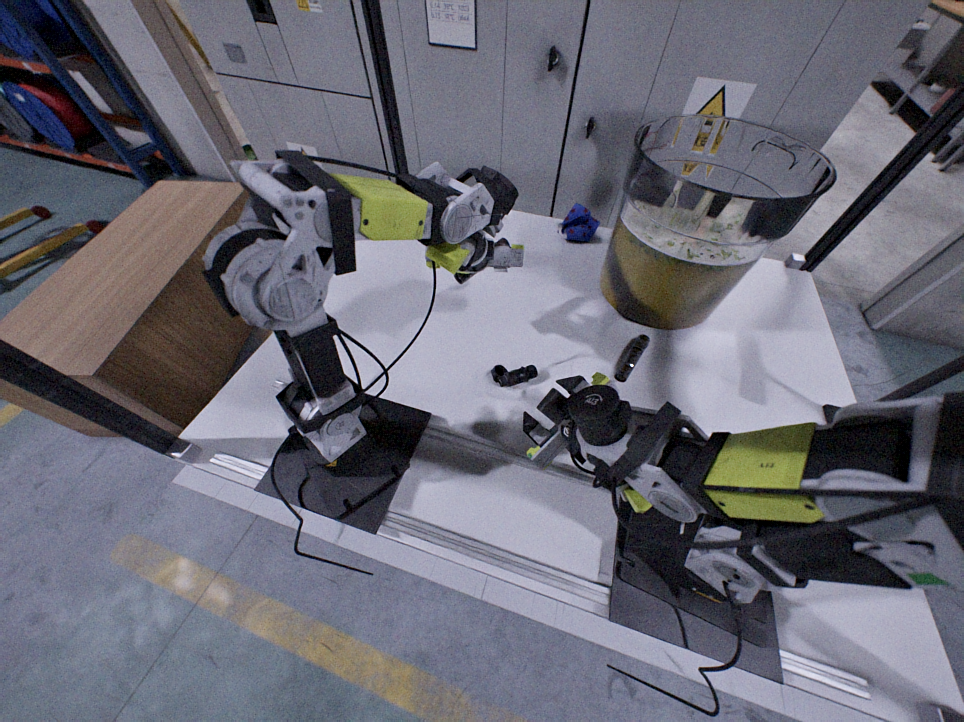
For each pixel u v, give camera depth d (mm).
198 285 1443
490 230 465
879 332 1889
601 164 1151
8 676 1012
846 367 1743
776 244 2344
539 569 466
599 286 831
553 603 464
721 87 913
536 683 1027
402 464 531
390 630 1093
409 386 655
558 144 1147
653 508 501
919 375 1724
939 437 189
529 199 1328
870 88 4314
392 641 1077
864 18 755
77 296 1251
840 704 423
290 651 1058
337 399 408
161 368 1283
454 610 1126
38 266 2056
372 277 832
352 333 728
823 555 262
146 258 1382
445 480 553
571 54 961
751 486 263
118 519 1263
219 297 276
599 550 499
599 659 1062
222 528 1253
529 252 902
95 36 2087
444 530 492
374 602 1134
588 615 457
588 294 813
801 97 879
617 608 438
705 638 422
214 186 1713
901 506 172
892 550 212
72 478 1344
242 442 583
